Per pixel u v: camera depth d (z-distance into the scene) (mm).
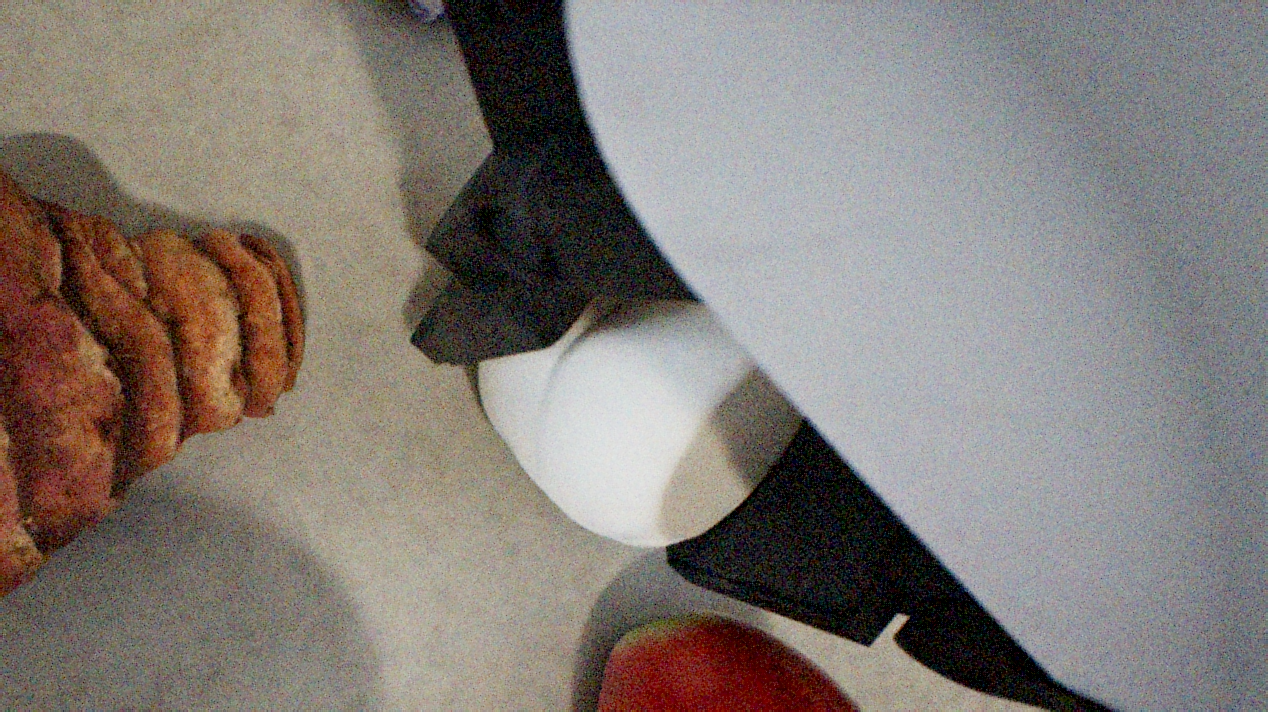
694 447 92
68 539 92
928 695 154
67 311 76
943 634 81
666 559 126
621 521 101
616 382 91
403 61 125
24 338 73
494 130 61
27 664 113
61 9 112
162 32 116
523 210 58
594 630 136
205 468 119
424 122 126
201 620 119
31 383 74
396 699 127
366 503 126
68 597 115
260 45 119
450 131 127
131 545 117
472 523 130
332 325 123
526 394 104
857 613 89
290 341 100
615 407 91
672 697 109
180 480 118
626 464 94
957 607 82
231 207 119
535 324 72
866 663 150
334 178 123
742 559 108
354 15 123
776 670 107
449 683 130
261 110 119
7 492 75
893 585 89
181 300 88
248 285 93
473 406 129
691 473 96
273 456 122
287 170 121
